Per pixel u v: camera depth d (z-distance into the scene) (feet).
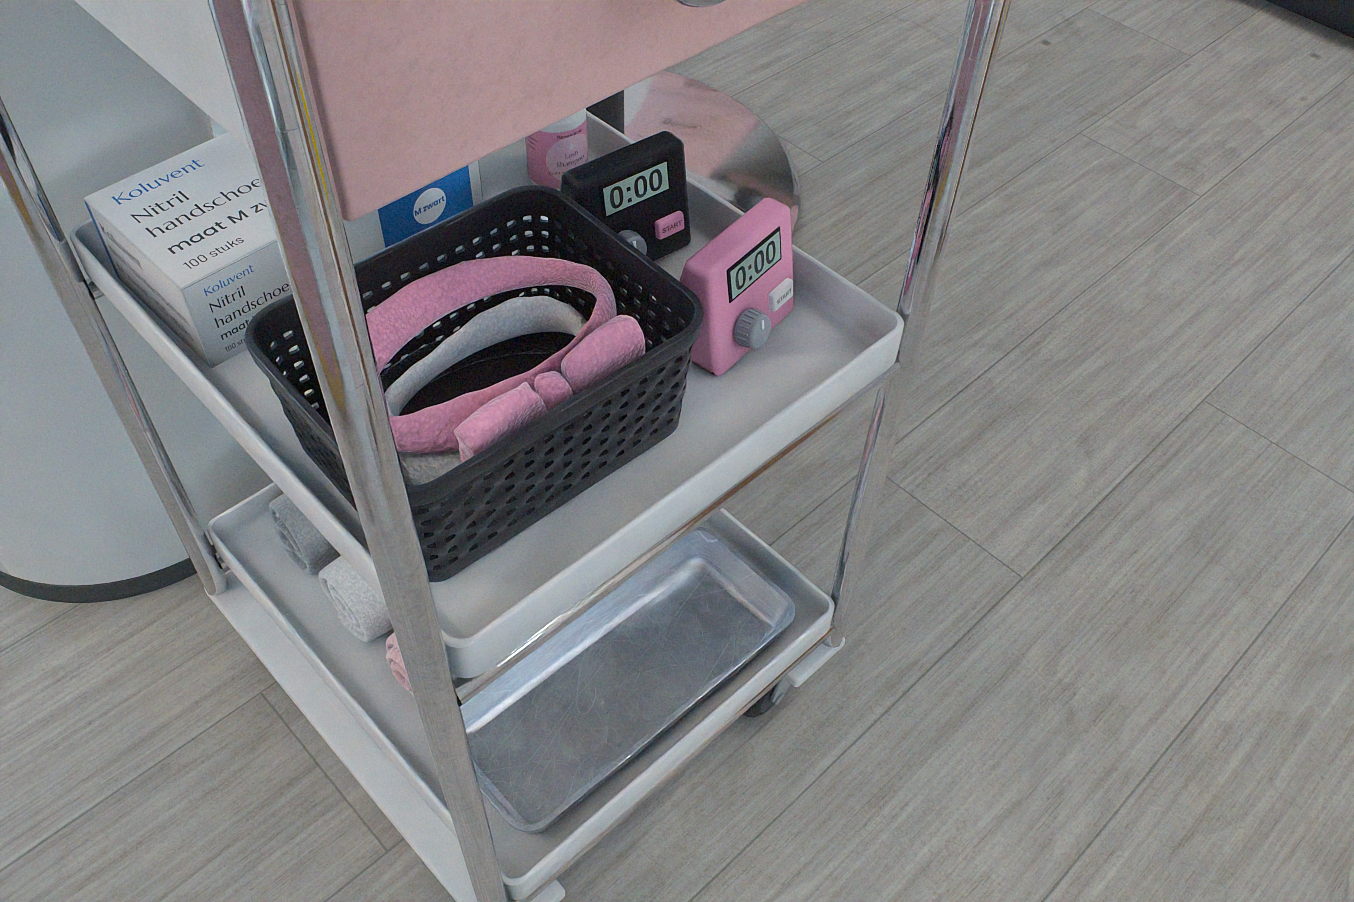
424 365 1.955
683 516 1.900
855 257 4.570
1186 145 5.177
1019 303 4.423
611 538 1.773
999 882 2.942
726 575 2.982
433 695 1.643
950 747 3.189
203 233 2.058
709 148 4.861
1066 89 5.450
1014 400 4.080
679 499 1.852
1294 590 3.575
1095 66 5.600
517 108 1.146
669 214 2.295
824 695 3.284
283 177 0.958
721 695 2.781
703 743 2.731
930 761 3.159
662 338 1.988
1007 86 5.447
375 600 2.734
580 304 2.139
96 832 2.946
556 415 1.690
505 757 2.653
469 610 1.787
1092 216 4.802
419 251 1.960
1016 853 2.994
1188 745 3.213
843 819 3.042
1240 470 3.897
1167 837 3.034
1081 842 3.019
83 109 2.448
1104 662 3.383
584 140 2.428
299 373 1.921
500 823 2.552
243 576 2.862
